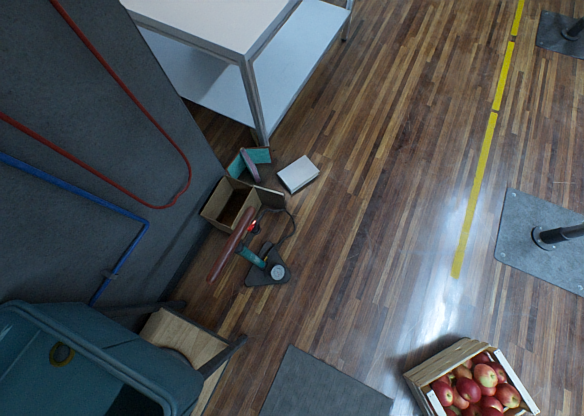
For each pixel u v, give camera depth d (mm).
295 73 1489
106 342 523
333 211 1422
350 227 1389
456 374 1028
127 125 655
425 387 980
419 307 1244
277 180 1490
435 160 1549
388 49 1894
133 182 751
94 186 641
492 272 1308
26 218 528
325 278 1290
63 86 492
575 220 1410
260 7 925
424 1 2103
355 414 1083
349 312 1233
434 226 1396
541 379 1139
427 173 1515
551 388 1127
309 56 1540
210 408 1090
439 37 1946
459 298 1261
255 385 1122
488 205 1444
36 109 468
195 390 545
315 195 1457
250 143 1582
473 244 1361
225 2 933
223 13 911
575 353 1178
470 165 1538
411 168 1527
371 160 1545
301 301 1250
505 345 1187
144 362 528
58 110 501
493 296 1266
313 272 1301
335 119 1655
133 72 610
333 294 1263
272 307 1238
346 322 1217
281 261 1306
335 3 2084
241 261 1318
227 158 1541
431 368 1072
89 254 713
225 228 1210
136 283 971
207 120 1643
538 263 1322
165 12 910
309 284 1279
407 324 1216
